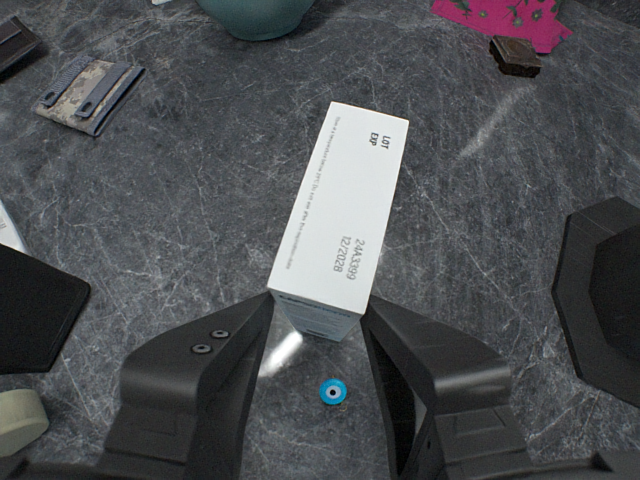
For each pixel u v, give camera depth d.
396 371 0.112
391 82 0.347
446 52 0.367
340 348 0.262
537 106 0.345
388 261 0.284
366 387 0.252
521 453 0.056
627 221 0.288
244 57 0.360
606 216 0.289
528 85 0.356
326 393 0.245
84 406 0.239
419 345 0.084
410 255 0.285
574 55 0.384
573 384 0.246
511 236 0.291
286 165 0.312
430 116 0.332
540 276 0.279
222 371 0.083
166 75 0.354
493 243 0.289
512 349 0.259
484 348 0.078
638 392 0.233
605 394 0.241
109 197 0.303
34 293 0.202
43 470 0.055
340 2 0.398
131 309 0.269
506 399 0.067
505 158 0.318
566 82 0.364
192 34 0.379
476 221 0.296
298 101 0.337
